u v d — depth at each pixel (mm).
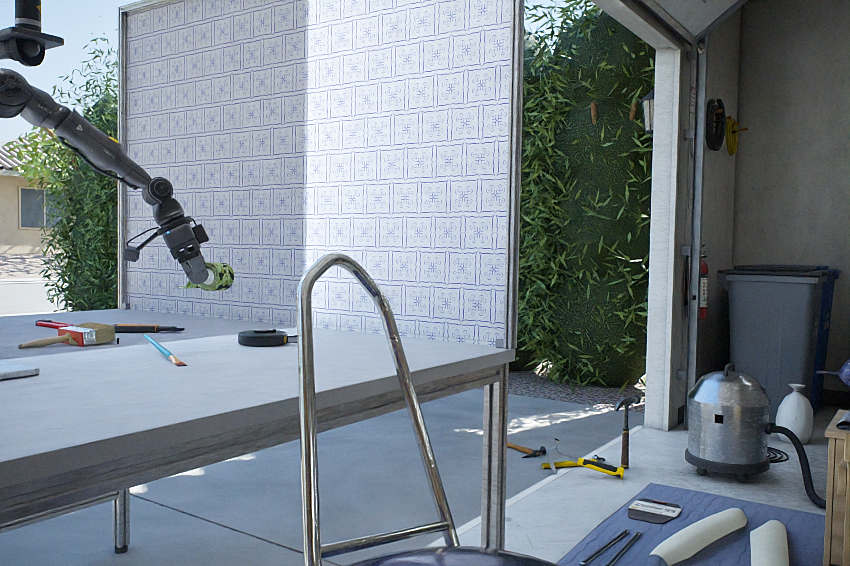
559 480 3196
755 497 3014
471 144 1638
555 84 5215
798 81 4947
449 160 1672
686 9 3628
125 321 2000
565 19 5651
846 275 4819
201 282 1427
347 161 1841
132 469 852
